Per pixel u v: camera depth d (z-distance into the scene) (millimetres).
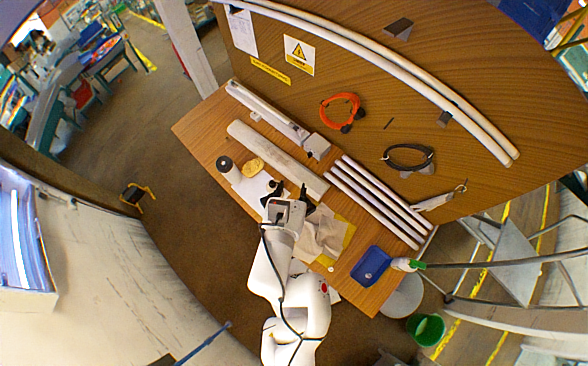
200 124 1147
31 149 572
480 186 573
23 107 1655
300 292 376
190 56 1298
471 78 371
